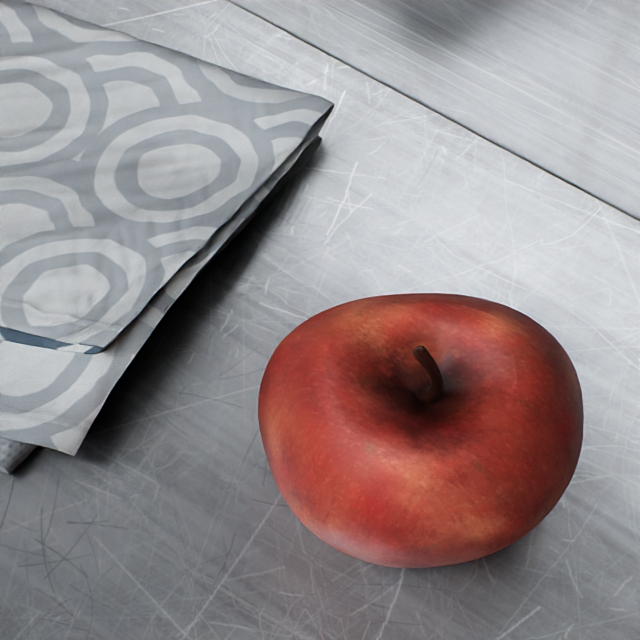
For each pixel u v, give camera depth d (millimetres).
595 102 386
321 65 447
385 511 317
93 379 369
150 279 382
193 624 353
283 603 355
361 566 360
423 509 315
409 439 313
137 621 353
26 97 430
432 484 313
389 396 324
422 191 421
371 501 316
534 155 422
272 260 409
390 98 439
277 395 332
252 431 380
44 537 365
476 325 329
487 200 419
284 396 330
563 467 328
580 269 406
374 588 357
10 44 440
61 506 369
